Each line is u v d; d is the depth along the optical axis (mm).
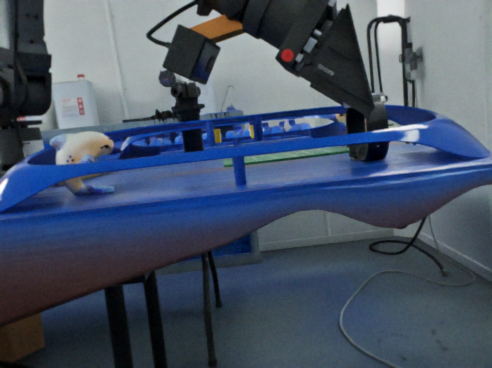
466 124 2399
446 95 2582
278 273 2778
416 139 426
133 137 856
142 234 392
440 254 2823
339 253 3052
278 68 3181
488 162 403
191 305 2425
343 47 483
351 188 398
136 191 478
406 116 574
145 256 394
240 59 3164
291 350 1834
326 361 1726
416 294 2256
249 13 510
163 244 393
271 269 2870
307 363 1726
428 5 2700
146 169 808
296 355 1792
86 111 2975
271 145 430
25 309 400
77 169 422
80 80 2993
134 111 3175
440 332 1864
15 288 393
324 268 2779
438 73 2651
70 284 395
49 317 2515
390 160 504
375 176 399
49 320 2472
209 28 531
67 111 2973
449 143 428
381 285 2414
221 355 1858
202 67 542
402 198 400
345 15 480
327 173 450
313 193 397
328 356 1760
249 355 1832
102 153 504
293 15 503
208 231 394
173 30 3126
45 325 2410
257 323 2113
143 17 3110
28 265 390
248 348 1889
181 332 2114
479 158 430
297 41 483
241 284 2657
